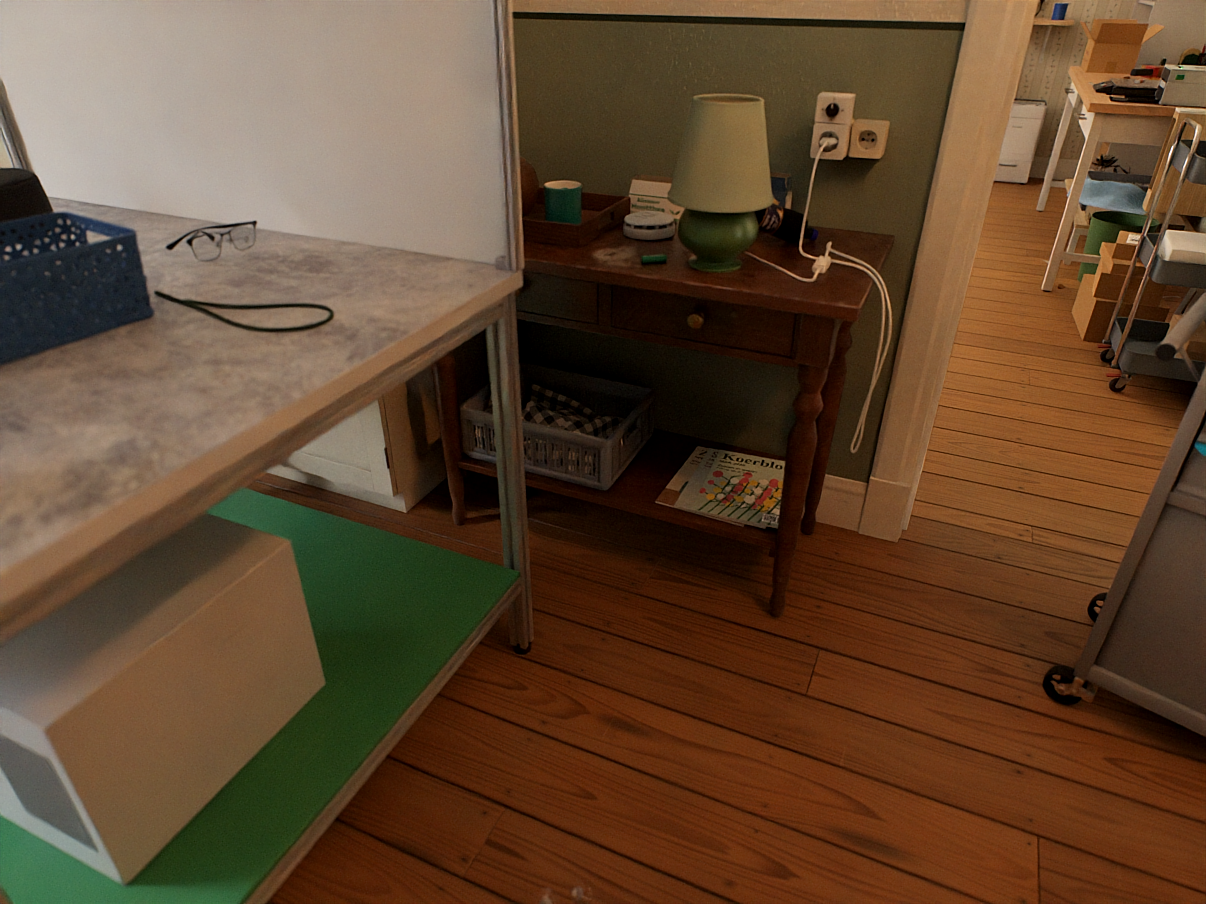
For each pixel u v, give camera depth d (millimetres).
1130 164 4730
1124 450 2434
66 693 913
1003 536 2058
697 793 1410
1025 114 5342
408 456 2069
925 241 1672
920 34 1520
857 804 1388
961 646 1717
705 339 1535
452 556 1605
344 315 1111
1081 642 1729
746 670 1655
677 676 1640
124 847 1006
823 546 2016
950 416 2617
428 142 1254
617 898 1245
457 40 1155
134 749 987
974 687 1618
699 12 1659
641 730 1522
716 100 1432
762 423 2053
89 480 747
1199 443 1256
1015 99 5494
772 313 1455
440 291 1197
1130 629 1443
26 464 771
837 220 1742
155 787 1031
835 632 1752
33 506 710
